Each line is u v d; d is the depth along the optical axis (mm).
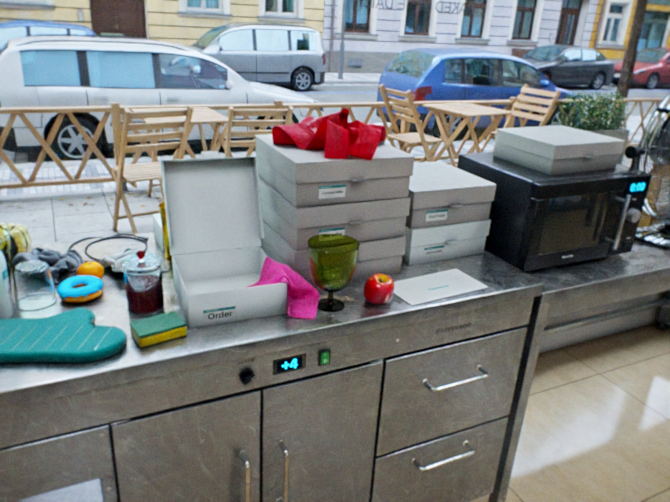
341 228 1415
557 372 2729
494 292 1479
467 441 1674
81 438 1119
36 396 1035
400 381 1459
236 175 1446
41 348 1088
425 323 1424
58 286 1376
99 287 1322
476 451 1717
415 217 1560
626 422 2410
